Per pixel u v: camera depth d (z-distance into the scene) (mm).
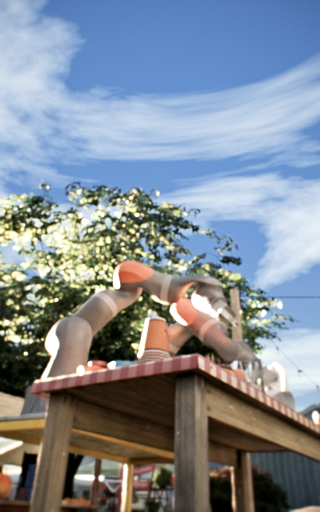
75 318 1792
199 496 933
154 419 1607
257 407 1362
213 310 1825
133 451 2073
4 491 3010
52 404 1291
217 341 1980
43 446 1236
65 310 10440
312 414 18743
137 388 1221
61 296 10265
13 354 11195
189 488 939
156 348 1199
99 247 10710
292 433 1557
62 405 1274
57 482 1188
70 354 1697
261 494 15251
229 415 1184
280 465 18552
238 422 1219
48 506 1145
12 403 3225
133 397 1318
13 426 1461
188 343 11763
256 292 12482
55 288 10065
